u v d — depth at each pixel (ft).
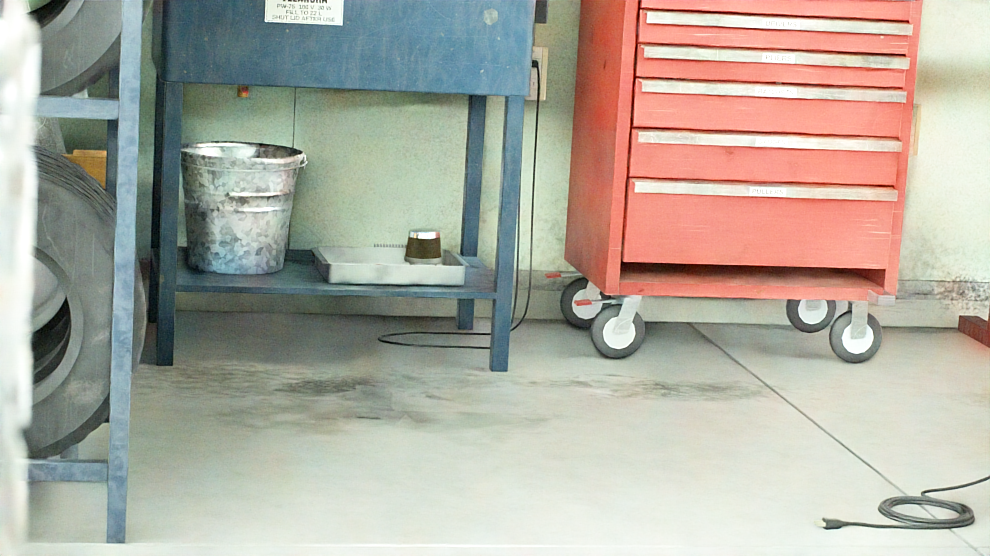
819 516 13.303
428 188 18.152
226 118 17.768
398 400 15.497
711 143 16.708
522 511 13.041
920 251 18.993
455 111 18.078
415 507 12.993
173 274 15.983
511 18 16.040
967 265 19.090
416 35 15.943
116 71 14.048
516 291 17.120
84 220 11.854
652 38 16.601
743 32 16.714
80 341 11.981
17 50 2.092
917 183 18.879
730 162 16.877
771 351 17.810
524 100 16.829
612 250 16.900
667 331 18.337
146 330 17.215
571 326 18.307
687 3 16.600
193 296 17.973
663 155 16.776
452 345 17.333
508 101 16.185
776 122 16.884
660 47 16.512
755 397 16.218
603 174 17.097
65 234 11.837
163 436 14.202
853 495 13.799
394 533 12.474
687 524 12.980
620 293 16.971
